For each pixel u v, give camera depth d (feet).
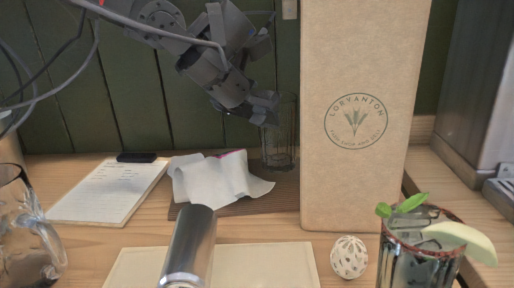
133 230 1.744
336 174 1.482
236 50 1.565
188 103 2.408
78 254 1.610
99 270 1.508
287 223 1.714
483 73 1.707
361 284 1.347
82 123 2.530
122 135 2.557
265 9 2.095
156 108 2.440
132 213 1.859
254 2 2.080
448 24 2.074
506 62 1.541
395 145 1.377
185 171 1.830
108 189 2.091
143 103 2.428
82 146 2.622
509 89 1.588
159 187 2.105
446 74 2.074
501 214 1.668
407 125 1.333
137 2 1.369
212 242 1.394
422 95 2.285
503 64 1.556
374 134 1.373
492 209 1.707
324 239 1.592
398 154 1.392
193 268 1.199
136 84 2.366
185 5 2.111
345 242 1.286
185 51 1.600
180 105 2.419
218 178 1.961
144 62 2.291
